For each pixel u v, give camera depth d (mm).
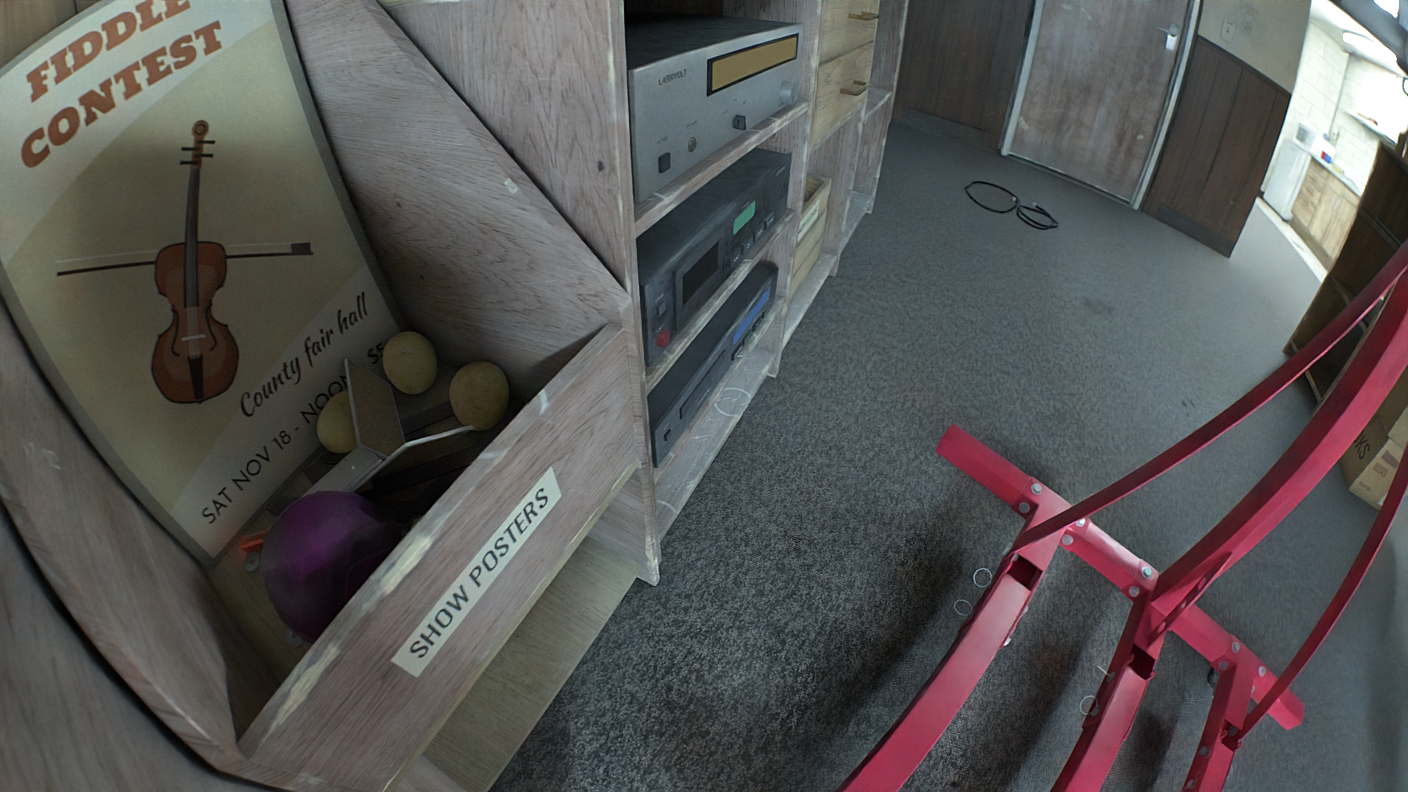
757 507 952
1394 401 606
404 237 544
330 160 499
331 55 401
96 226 267
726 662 752
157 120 295
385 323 629
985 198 1951
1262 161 1466
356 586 353
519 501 398
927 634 768
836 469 1009
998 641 628
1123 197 2180
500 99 390
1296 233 2706
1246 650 512
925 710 571
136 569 247
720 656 759
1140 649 615
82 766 69
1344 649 481
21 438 151
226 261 417
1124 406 1119
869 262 1534
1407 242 154
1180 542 826
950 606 799
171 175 331
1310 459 340
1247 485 904
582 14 308
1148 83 1718
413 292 614
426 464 505
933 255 1583
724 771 632
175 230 353
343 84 423
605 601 757
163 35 259
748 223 715
